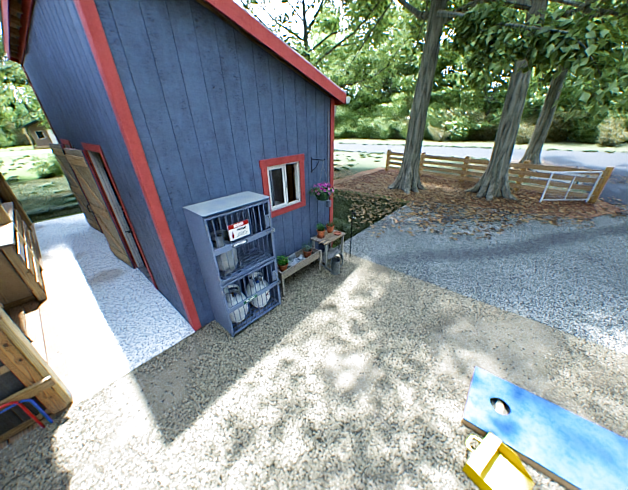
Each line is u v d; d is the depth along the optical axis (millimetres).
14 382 1938
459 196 7747
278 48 2593
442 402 2194
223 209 2330
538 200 7279
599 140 20544
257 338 2896
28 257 3774
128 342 2896
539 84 23707
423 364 2537
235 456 1877
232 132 2634
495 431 1911
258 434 2005
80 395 2332
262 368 2546
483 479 1627
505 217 6091
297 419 2096
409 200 7515
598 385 2293
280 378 2439
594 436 1865
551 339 2774
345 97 3632
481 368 2475
